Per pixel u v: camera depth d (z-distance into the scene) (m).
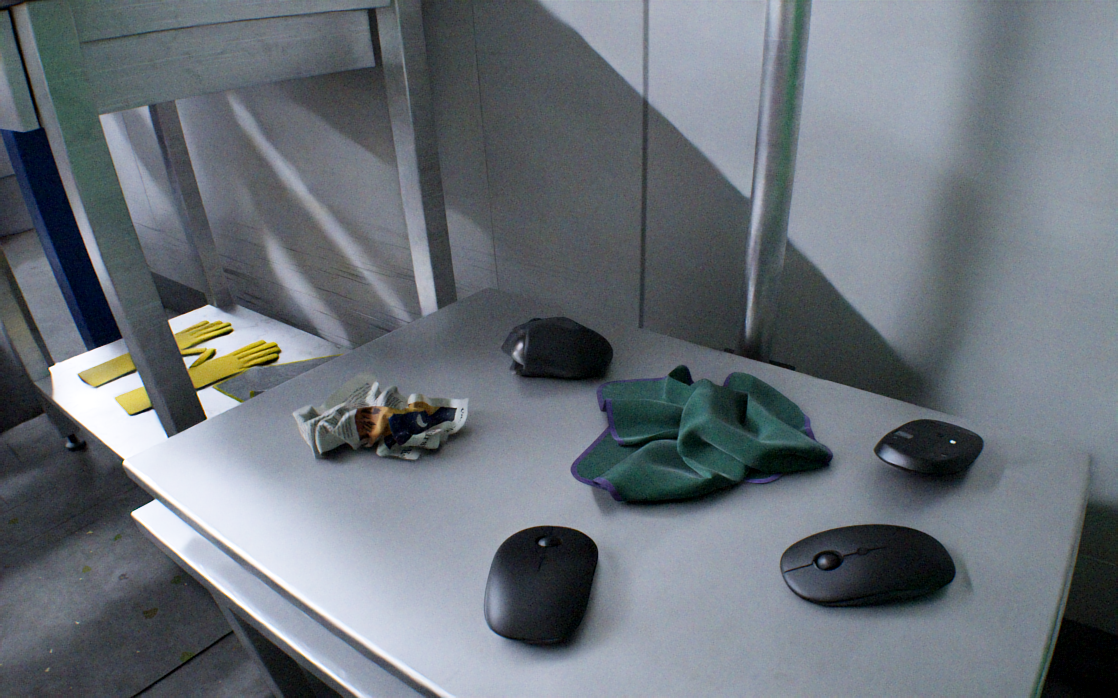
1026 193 0.603
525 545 0.446
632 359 0.693
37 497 1.202
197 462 0.555
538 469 0.543
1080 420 0.667
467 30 0.877
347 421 0.553
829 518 0.483
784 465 0.526
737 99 0.723
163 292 1.914
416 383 0.661
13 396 1.528
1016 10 0.532
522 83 0.871
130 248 0.652
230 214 1.469
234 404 1.150
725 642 0.392
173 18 0.611
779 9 0.529
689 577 0.439
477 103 0.928
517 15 0.824
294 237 1.359
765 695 0.359
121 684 0.851
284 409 0.625
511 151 0.936
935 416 0.590
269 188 1.328
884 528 0.442
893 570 0.408
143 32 0.595
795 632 0.396
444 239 0.993
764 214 0.628
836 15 0.623
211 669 0.883
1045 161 0.580
